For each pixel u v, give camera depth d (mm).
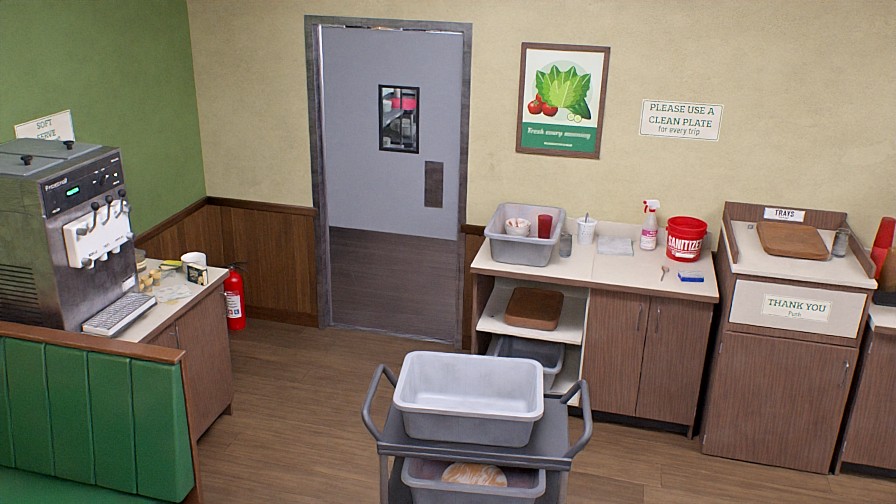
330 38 4527
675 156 4227
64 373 2956
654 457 4020
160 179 4575
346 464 3921
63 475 3078
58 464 3072
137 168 4348
